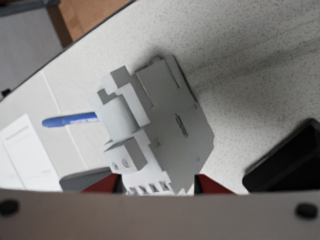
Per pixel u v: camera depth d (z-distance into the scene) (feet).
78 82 0.995
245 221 0.216
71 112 1.088
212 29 0.647
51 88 1.108
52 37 5.000
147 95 0.612
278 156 0.618
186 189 0.616
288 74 0.586
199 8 0.645
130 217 0.225
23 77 4.442
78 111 1.059
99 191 0.386
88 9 4.790
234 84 0.669
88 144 1.103
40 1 4.755
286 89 0.600
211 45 0.664
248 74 0.639
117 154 0.593
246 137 0.703
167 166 0.592
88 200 0.251
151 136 0.582
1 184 1.971
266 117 0.652
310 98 0.576
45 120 1.180
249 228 0.207
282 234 0.196
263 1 0.558
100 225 0.212
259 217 0.221
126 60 0.831
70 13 5.077
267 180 0.634
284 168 0.597
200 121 0.723
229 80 0.672
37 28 4.792
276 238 0.192
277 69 0.596
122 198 0.256
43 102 1.182
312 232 0.195
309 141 0.552
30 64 4.578
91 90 0.971
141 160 0.592
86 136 1.090
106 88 0.570
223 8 0.613
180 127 0.664
